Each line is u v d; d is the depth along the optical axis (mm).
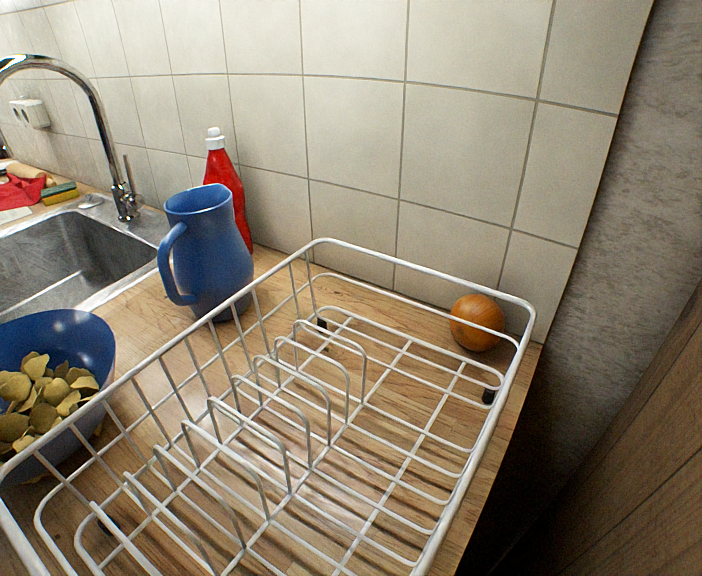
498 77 366
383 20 393
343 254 614
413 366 476
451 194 466
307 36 449
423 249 530
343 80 459
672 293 382
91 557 282
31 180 969
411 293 581
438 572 285
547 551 533
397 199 511
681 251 356
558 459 602
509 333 524
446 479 355
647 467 328
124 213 798
